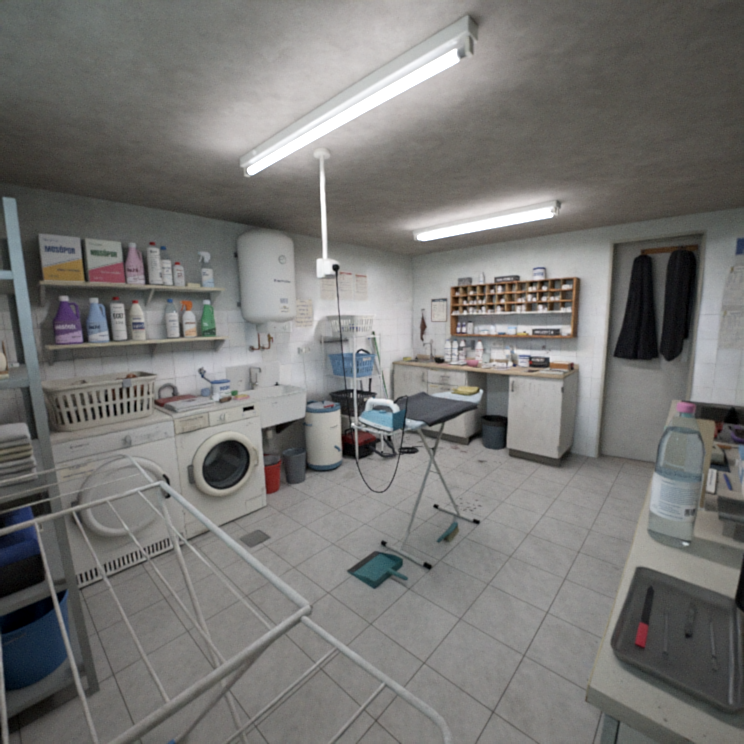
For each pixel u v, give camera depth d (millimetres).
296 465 3090
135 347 2474
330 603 1782
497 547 2193
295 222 2964
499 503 2719
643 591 658
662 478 787
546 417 3304
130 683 1367
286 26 958
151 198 2277
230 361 3000
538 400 3334
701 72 1138
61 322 2050
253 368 3041
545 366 3603
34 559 1211
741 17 906
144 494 2027
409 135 1579
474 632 1591
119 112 1324
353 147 1683
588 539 2238
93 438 1859
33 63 1036
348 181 2105
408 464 3501
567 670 1392
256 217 2788
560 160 1846
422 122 1473
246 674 1411
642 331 3187
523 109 1380
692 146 1667
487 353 4177
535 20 946
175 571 2025
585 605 1716
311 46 1036
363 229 3251
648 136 1581
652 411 3312
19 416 2052
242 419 2528
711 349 2849
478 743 1151
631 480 3022
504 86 1237
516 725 1201
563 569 1977
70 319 2079
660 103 1324
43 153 1605
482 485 3022
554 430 3270
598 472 3202
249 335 3106
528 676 1376
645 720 448
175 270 2496
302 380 3569
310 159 1799
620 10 904
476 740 1161
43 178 1881
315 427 3292
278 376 3345
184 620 1680
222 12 902
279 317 2801
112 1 847
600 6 894
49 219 2070
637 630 574
